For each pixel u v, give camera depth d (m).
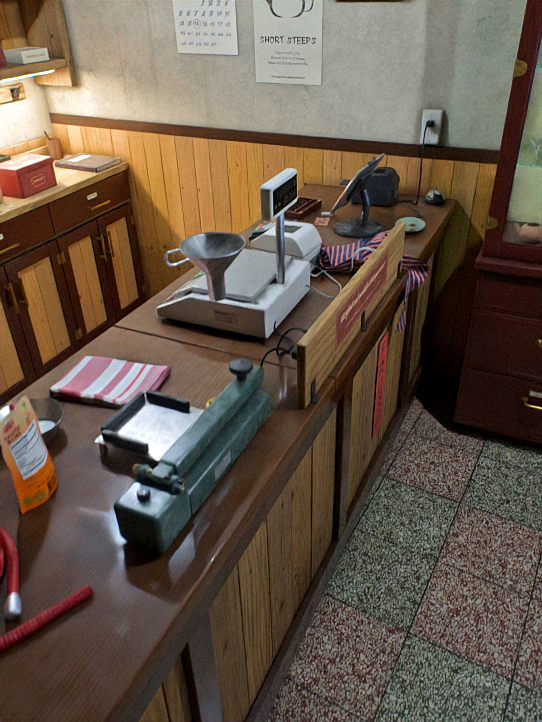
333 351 1.451
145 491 1.004
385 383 2.188
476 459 2.514
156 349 1.581
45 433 1.241
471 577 2.039
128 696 0.845
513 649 1.829
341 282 1.887
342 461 1.765
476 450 2.560
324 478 1.698
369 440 2.154
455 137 2.410
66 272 2.891
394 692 1.729
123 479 1.181
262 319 1.559
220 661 1.257
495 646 1.837
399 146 2.504
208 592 1.067
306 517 1.623
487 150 2.372
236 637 1.315
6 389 2.722
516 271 2.149
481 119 2.340
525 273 2.139
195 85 2.771
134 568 1.006
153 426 1.254
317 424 1.452
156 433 1.235
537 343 2.265
